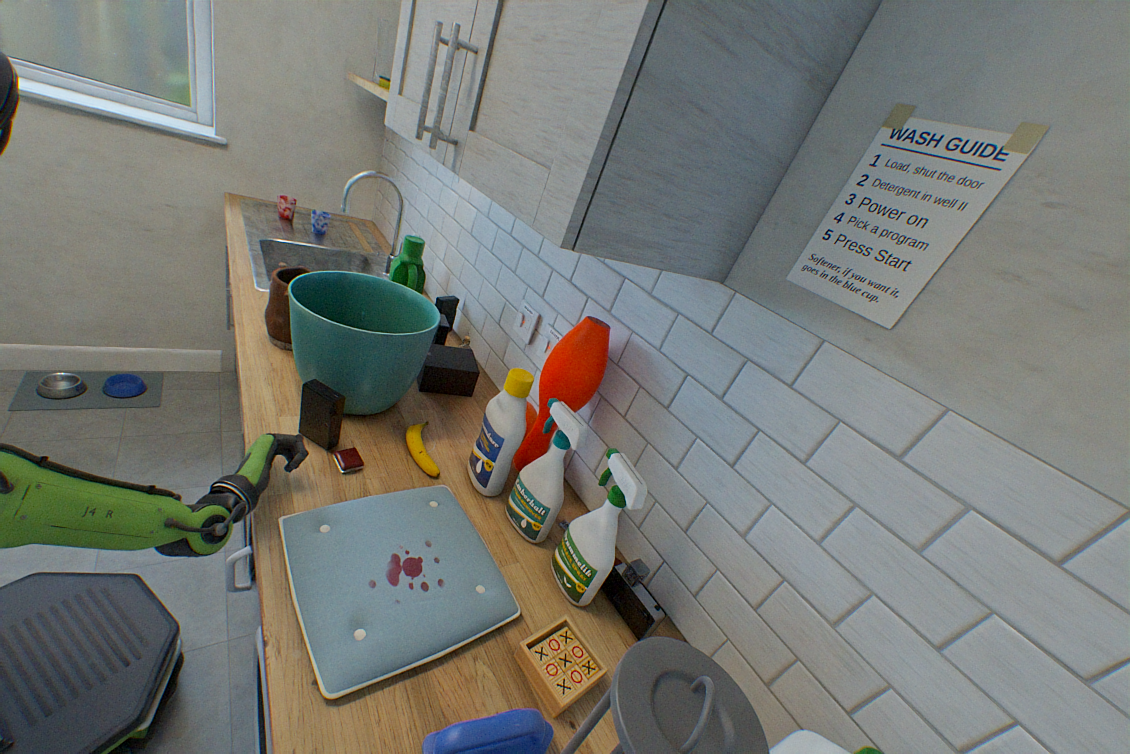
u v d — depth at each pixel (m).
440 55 0.815
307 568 0.647
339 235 1.962
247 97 1.800
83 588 1.139
